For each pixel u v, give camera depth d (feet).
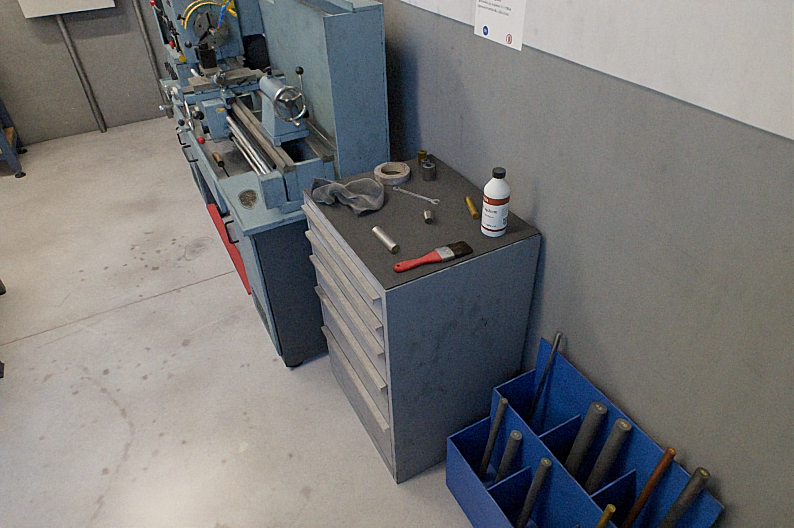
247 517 5.867
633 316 4.277
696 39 3.114
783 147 2.877
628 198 3.941
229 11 8.574
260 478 6.235
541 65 4.309
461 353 5.305
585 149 4.170
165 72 14.855
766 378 3.400
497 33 4.663
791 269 3.044
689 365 3.924
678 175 3.505
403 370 4.997
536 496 5.066
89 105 14.403
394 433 5.502
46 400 7.275
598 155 4.070
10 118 13.317
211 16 8.600
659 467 4.270
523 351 5.972
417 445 5.852
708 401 3.873
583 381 4.951
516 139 4.895
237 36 9.188
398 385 5.086
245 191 6.675
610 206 4.125
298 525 5.776
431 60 5.769
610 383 4.796
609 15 3.590
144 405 7.147
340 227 5.076
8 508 6.052
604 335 4.663
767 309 3.248
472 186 5.613
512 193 5.214
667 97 3.398
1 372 7.640
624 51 3.575
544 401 5.682
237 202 6.467
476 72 5.117
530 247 4.917
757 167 3.033
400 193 5.551
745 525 3.929
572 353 5.164
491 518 5.139
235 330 8.238
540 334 5.558
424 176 5.712
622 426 4.505
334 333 6.542
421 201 5.406
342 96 5.638
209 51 7.460
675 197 3.579
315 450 6.505
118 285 9.240
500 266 4.855
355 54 5.459
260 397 7.183
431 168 5.637
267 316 7.075
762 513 3.759
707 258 3.508
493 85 4.946
